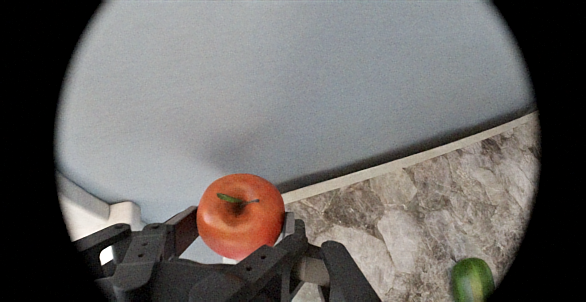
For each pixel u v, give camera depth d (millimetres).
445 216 226
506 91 259
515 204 235
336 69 138
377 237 213
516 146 287
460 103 241
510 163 269
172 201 217
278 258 81
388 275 193
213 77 115
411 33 131
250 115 149
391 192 241
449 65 171
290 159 221
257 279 68
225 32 97
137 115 117
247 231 124
